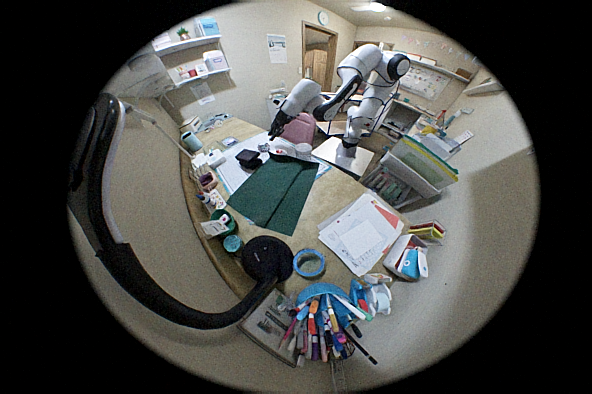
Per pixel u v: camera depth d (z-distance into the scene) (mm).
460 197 240
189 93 600
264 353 69
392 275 264
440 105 894
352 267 275
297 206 399
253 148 571
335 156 767
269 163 501
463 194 231
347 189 437
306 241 340
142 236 102
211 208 389
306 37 1067
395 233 320
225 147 607
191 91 597
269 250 305
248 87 976
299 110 355
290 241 340
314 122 621
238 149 575
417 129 707
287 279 277
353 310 139
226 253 294
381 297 187
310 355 67
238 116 1265
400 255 247
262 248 308
